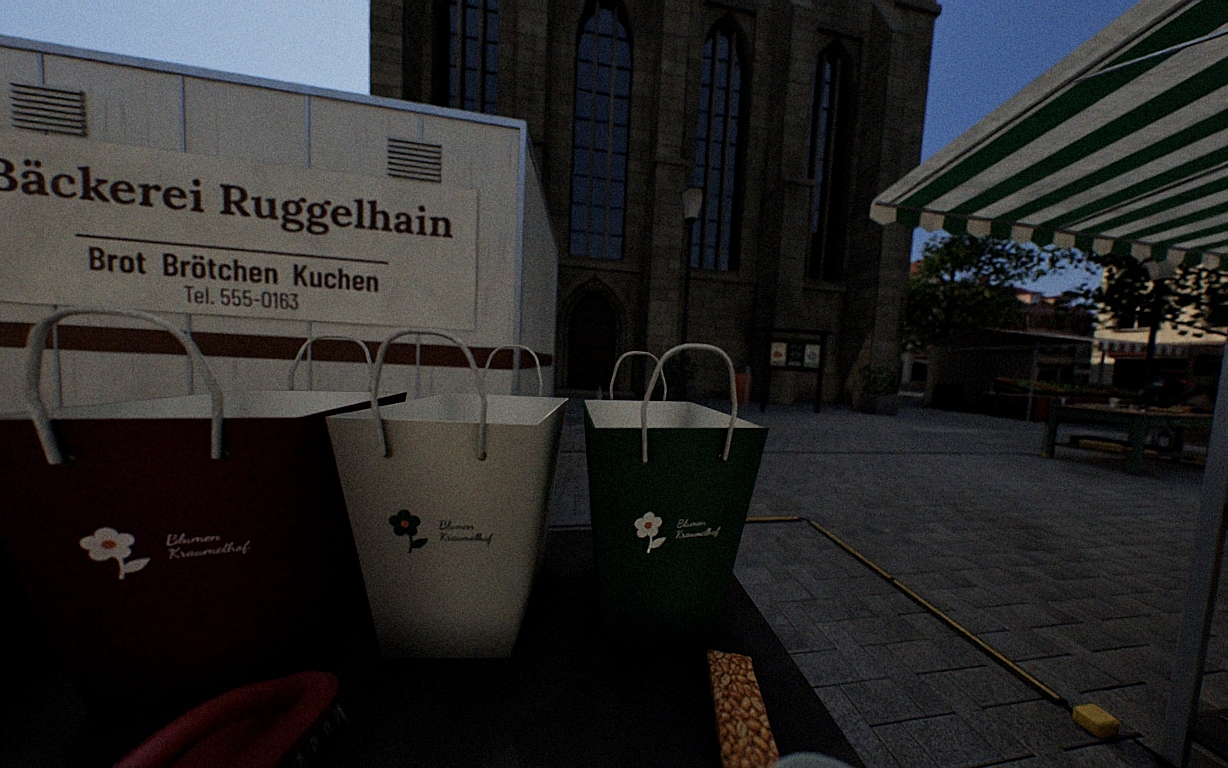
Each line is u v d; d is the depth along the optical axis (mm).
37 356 175
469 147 1738
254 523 224
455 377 1805
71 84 1461
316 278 1656
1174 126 1141
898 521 2058
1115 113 1102
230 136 1568
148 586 212
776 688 257
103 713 217
